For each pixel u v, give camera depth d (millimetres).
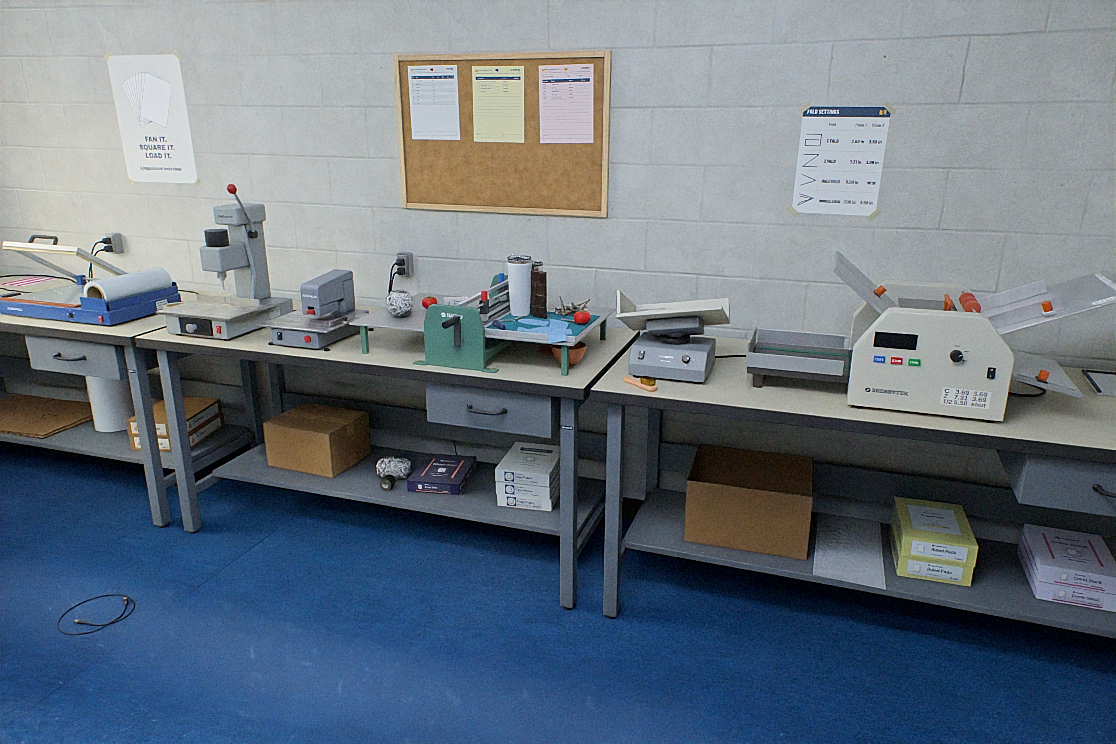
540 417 2658
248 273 3271
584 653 2647
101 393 3815
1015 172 2663
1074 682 2542
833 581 2665
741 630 2766
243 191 3685
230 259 3139
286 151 3549
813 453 3157
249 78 3504
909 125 2723
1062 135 2594
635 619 2822
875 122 2752
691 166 2993
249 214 3199
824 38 2731
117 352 3215
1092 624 2449
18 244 3359
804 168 2867
